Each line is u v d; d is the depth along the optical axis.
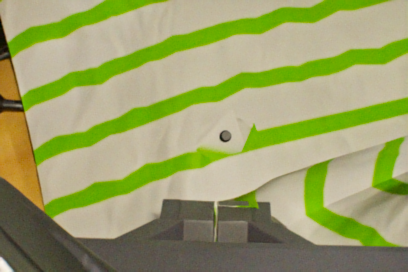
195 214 0.289
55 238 0.137
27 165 0.392
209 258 0.242
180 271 0.236
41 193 0.388
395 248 0.250
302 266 0.239
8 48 0.401
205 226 0.286
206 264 0.239
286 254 0.245
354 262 0.241
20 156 0.394
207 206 0.294
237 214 0.289
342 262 0.241
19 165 0.393
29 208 0.137
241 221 0.285
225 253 0.245
